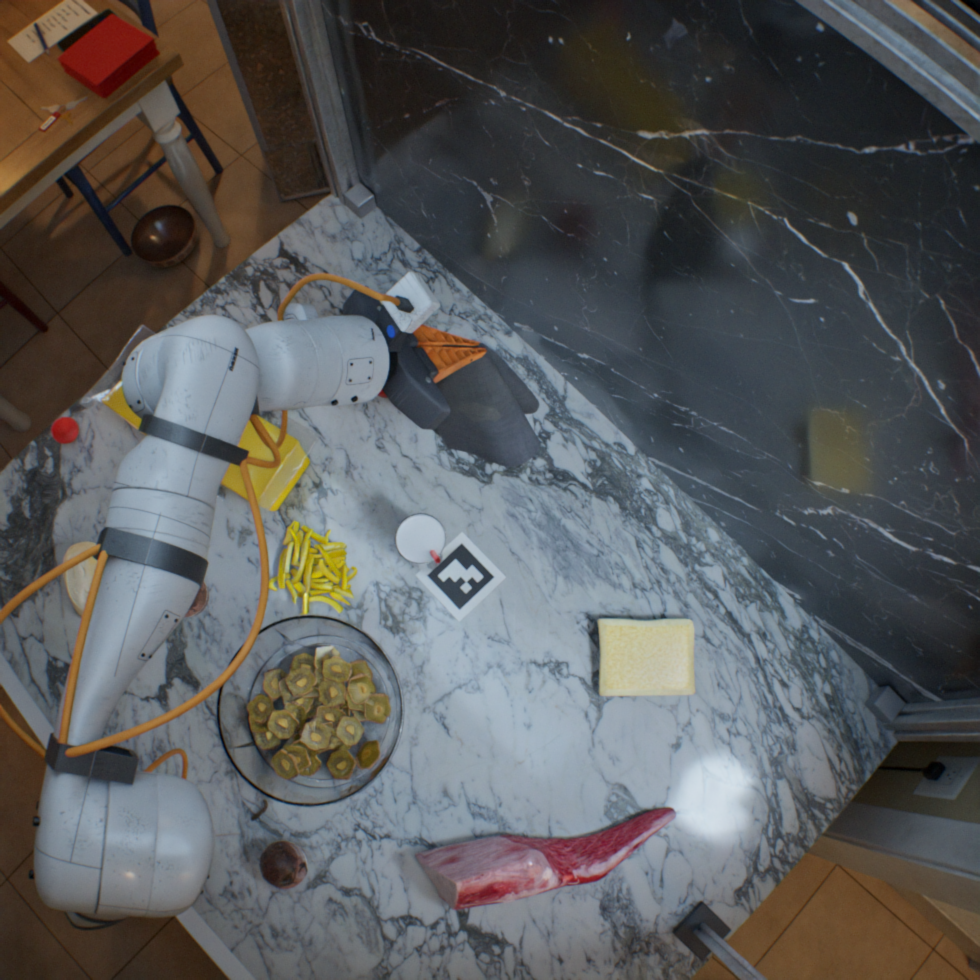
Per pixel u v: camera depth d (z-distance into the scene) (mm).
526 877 985
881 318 618
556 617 1151
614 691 1101
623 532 1188
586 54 658
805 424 819
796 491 934
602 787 1086
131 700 1101
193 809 458
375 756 1061
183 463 496
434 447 1219
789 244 644
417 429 1226
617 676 1103
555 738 1104
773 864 1058
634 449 1225
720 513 1156
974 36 369
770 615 1158
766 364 799
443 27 787
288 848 1019
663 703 1120
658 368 990
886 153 496
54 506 1179
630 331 977
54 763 418
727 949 894
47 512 1176
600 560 1176
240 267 1301
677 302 847
